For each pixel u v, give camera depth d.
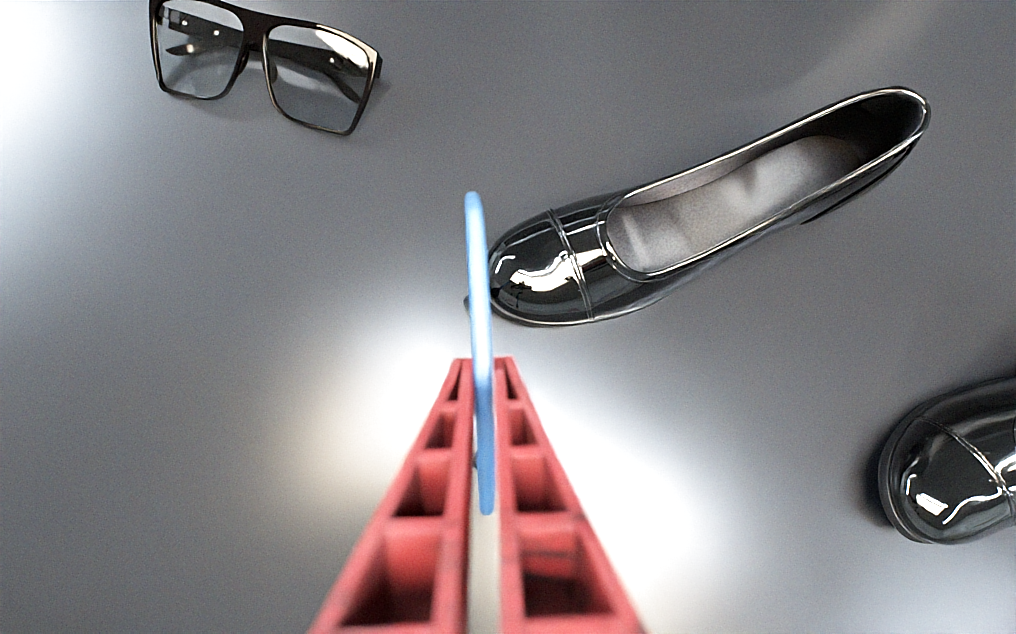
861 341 0.356
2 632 0.292
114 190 0.340
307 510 0.314
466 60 0.373
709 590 0.321
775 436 0.341
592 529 0.059
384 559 0.060
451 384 0.096
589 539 0.058
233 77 0.338
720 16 0.394
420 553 0.061
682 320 0.350
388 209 0.350
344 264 0.341
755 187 0.327
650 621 0.316
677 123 0.376
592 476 0.328
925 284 0.367
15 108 0.345
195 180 0.345
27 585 0.297
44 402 0.314
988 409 0.314
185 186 0.344
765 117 0.381
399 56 0.370
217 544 0.307
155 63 0.347
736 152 0.291
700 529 0.327
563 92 0.374
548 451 0.074
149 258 0.334
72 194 0.338
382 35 0.372
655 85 0.380
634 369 0.342
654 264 0.343
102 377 0.319
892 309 0.362
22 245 0.330
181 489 0.311
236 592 0.303
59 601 0.296
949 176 0.383
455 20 0.378
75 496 0.306
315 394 0.326
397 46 0.372
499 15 0.382
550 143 0.366
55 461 0.309
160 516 0.308
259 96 0.358
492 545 0.317
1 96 0.346
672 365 0.344
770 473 0.336
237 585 0.304
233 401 0.322
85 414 0.315
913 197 0.378
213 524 0.309
